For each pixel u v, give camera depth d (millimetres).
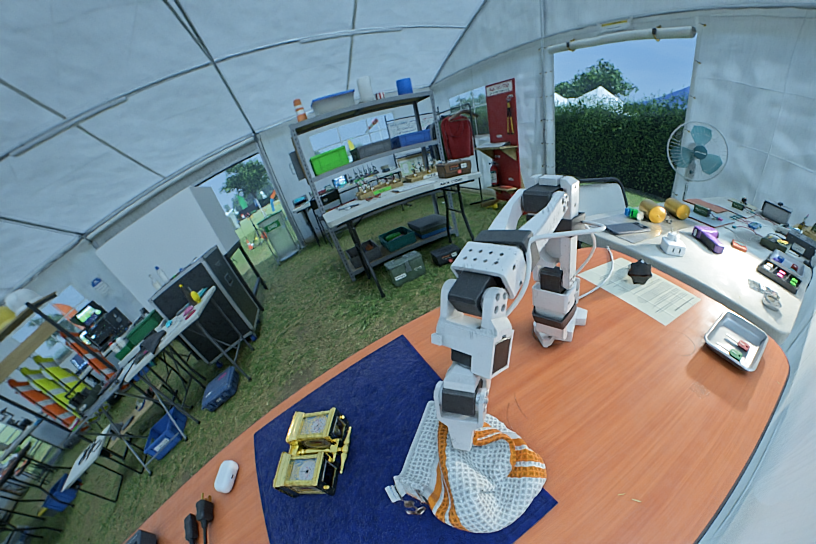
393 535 269
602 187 1140
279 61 938
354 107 1132
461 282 198
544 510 286
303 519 272
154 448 989
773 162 1037
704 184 1552
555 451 332
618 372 403
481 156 3212
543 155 2499
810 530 127
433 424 353
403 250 2328
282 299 2218
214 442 1172
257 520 267
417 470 312
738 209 1141
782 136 867
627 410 363
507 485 299
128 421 1027
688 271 603
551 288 341
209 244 1327
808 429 244
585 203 1131
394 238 2300
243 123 1404
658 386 385
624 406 367
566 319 371
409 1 933
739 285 575
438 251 2114
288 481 261
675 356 421
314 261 2802
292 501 286
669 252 654
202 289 1119
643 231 751
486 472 299
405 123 2861
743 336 445
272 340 1774
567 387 390
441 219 2399
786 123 787
